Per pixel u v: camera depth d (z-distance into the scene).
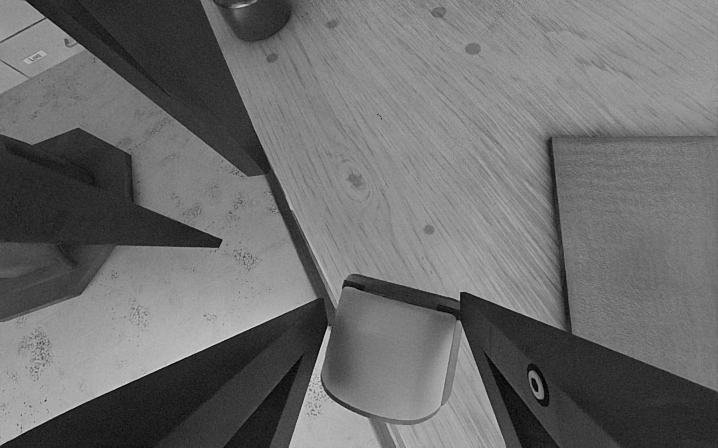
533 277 0.141
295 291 0.272
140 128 0.363
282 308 0.269
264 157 0.055
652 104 0.158
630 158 0.146
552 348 0.052
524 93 0.172
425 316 0.072
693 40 0.166
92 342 0.286
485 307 0.074
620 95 0.163
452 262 0.149
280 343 0.067
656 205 0.138
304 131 0.187
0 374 0.290
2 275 0.301
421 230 0.156
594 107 0.163
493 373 0.068
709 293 0.124
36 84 0.418
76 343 0.288
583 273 0.134
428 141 0.172
